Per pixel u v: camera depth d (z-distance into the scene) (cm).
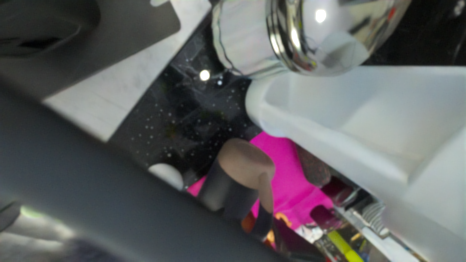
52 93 11.4
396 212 5.7
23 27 7.2
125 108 14.3
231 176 15.5
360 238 89.7
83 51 10.8
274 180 29.3
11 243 112.8
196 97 17.0
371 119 8.8
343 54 5.8
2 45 7.7
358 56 6.2
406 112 7.3
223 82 17.2
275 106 14.0
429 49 79.5
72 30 9.5
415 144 7.2
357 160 6.8
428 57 81.6
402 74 7.3
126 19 10.8
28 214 91.5
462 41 69.7
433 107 6.5
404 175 5.4
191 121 18.2
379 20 5.5
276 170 28.6
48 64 10.6
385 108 8.1
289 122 11.1
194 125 18.6
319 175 26.0
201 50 15.0
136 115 15.8
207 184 18.1
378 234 64.6
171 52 13.4
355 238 84.7
